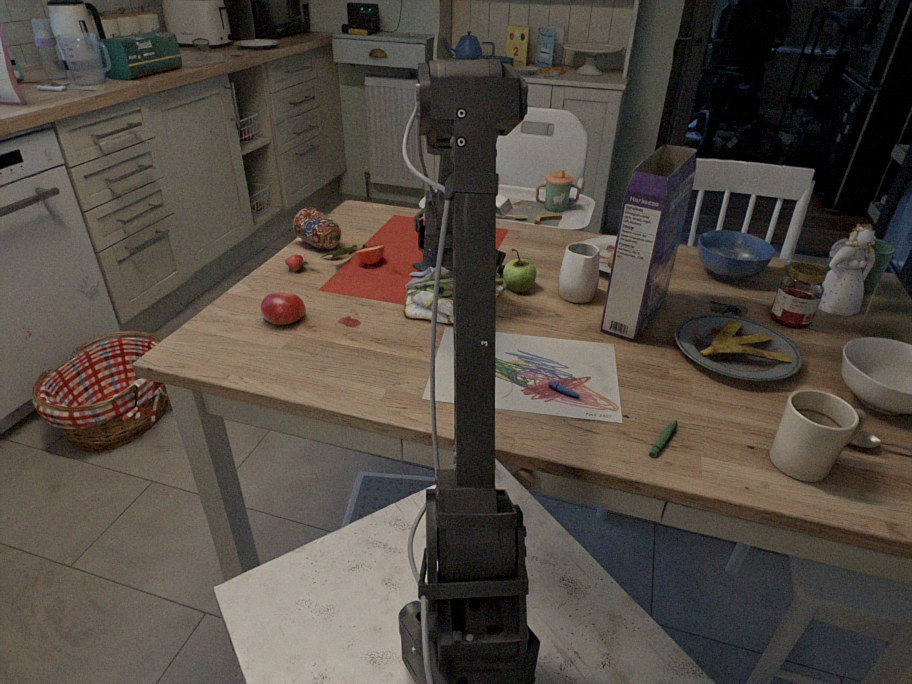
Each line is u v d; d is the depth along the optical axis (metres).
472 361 0.488
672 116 2.904
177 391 1.019
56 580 1.481
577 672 0.580
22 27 2.230
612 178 3.240
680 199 0.995
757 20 4.731
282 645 0.596
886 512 0.744
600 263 1.302
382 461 1.840
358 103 3.448
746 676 1.316
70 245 1.924
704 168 1.542
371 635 0.607
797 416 0.751
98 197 1.984
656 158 1.034
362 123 3.504
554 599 0.644
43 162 1.782
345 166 3.670
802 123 4.226
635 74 2.947
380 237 1.407
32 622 1.389
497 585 0.496
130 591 1.460
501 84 0.457
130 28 2.539
